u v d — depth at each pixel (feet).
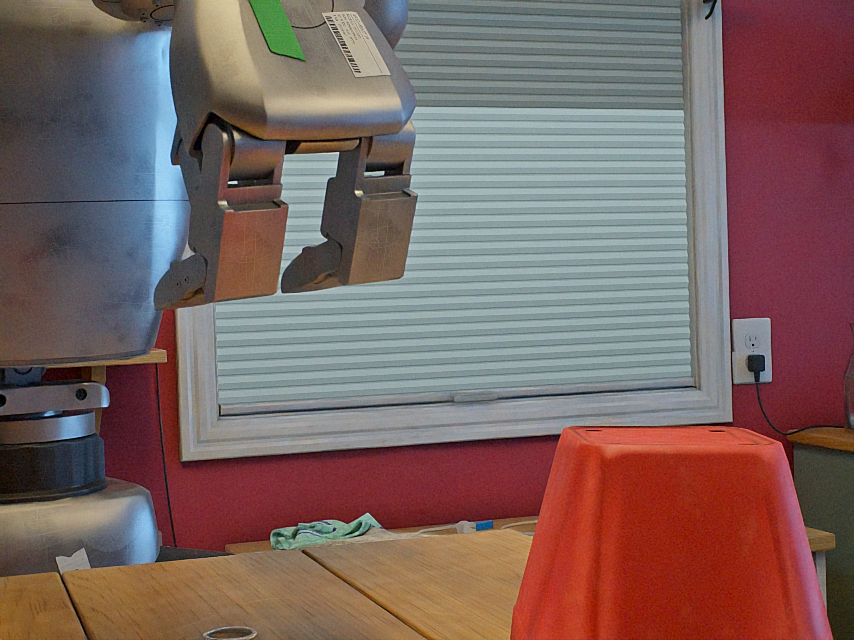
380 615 1.860
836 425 8.558
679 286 8.532
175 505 7.486
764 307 8.678
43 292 2.395
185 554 2.699
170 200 2.553
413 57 7.940
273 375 7.703
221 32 1.561
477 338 8.097
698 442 1.325
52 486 2.472
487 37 8.096
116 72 2.440
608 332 8.375
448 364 8.046
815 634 1.251
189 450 7.454
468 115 8.057
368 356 7.883
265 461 7.645
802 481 8.562
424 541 2.388
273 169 1.593
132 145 2.476
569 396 8.243
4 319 2.364
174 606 1.953
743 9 8.604
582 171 8.306
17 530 2.397
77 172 2.411
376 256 1.711
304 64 1.588
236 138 1.533
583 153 8.298
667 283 8.495
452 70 8.023
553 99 8.233
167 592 2.046
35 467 2.456
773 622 1.242
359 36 1.659
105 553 2.477
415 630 1.793
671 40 8.486
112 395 7.369
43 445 2.464
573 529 1.273
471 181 8.064
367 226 1.681
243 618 1.868
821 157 8.802
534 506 8.179
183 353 7.438
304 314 7.759
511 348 8.173
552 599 1.273
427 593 1.984
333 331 7.811
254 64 1.551
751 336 8.626
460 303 8.051
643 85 8.435
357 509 7.822
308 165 7.749
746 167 8.624
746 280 8.633
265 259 1.608
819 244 8.805
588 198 8.323
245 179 1.588
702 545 1.255
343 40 1.641
